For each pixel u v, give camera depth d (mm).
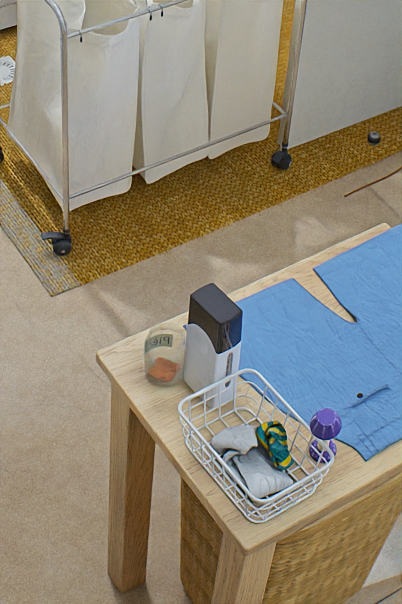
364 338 1934
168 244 3147
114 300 2991
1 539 2423
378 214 3254
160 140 3132
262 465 1707
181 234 3179
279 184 3343
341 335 1941
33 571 2362
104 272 3061
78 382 2777
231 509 1677
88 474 2565
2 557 2387
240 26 3012
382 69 3478
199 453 1724
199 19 3024
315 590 2113
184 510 2137
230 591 1777
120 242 3150
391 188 3341
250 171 3385
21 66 3103
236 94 3159
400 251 2103
